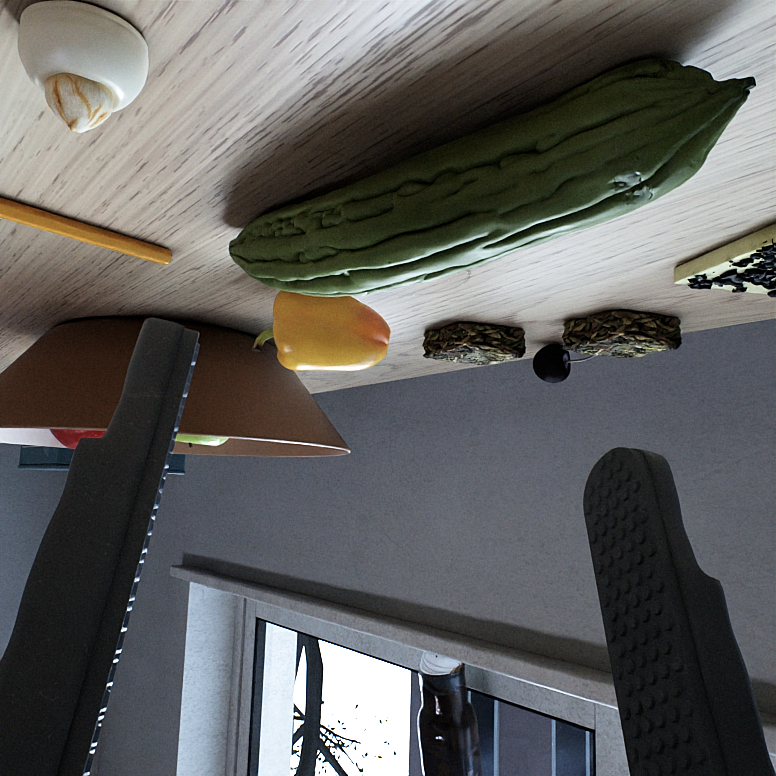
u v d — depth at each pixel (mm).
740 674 148
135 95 175
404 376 658
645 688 155
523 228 188
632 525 171
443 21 162
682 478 641
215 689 1452
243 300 409
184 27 167
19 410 400
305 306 359
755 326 606
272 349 503
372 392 1025
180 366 144
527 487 780
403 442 957
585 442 727
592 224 191
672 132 164
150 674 1548
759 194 248
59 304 433
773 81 181
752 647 578
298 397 479
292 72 184
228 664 1474
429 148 222
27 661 103
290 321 359
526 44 169
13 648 104
